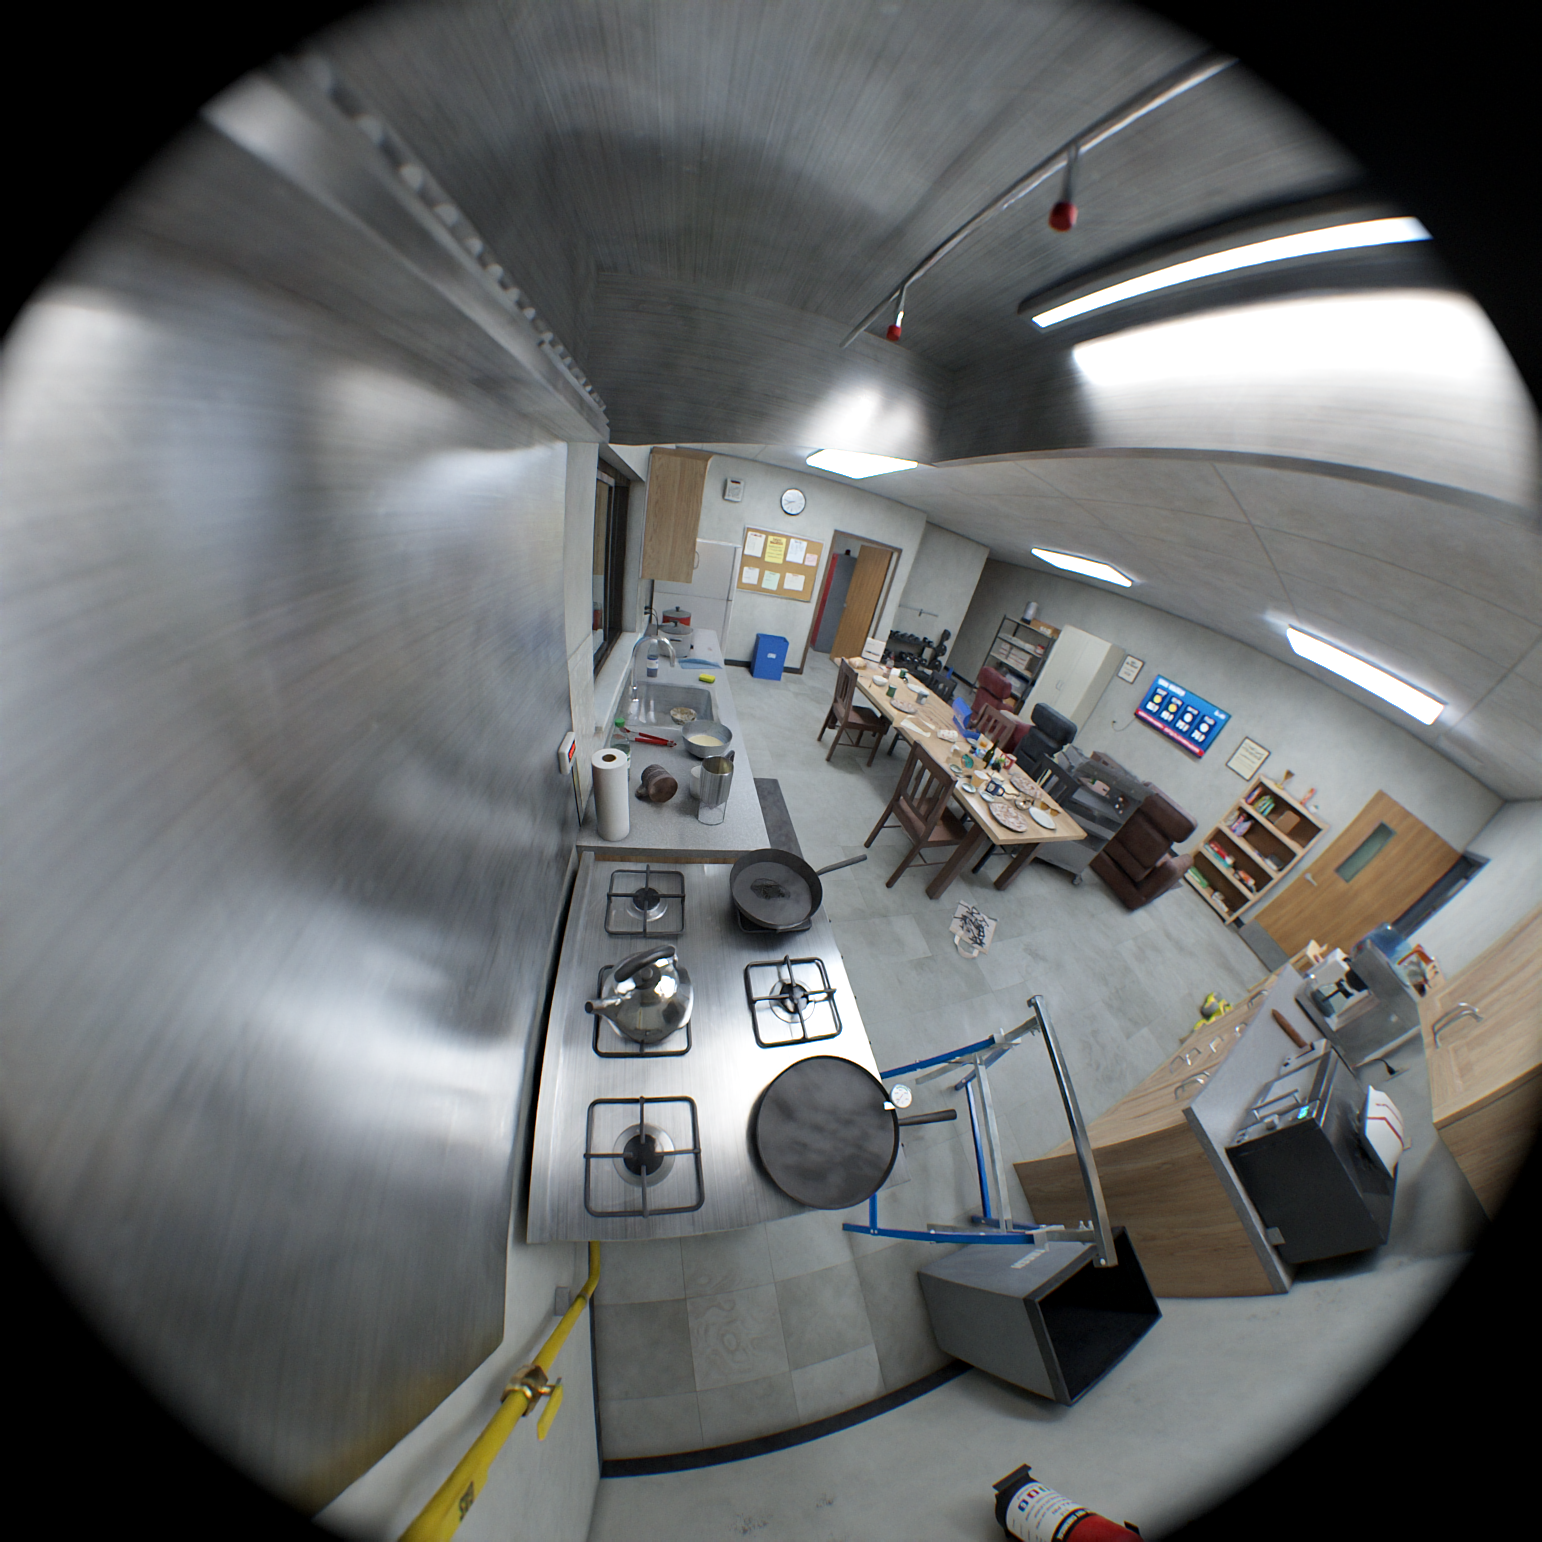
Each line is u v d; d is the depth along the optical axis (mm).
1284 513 611
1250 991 1716
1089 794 2522
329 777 195
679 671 2295
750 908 978
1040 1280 439
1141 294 157
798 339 488
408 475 215
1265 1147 322
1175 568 1886
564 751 827
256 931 125
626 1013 617
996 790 2025
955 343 433
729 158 152
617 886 1003
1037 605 5277
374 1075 199
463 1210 251
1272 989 862
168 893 75
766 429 596
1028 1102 1263
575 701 949
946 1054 1039
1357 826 1316
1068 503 1873
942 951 1974
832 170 156
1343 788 1506
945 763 2287
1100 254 146
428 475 240
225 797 112
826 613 6318
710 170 169
